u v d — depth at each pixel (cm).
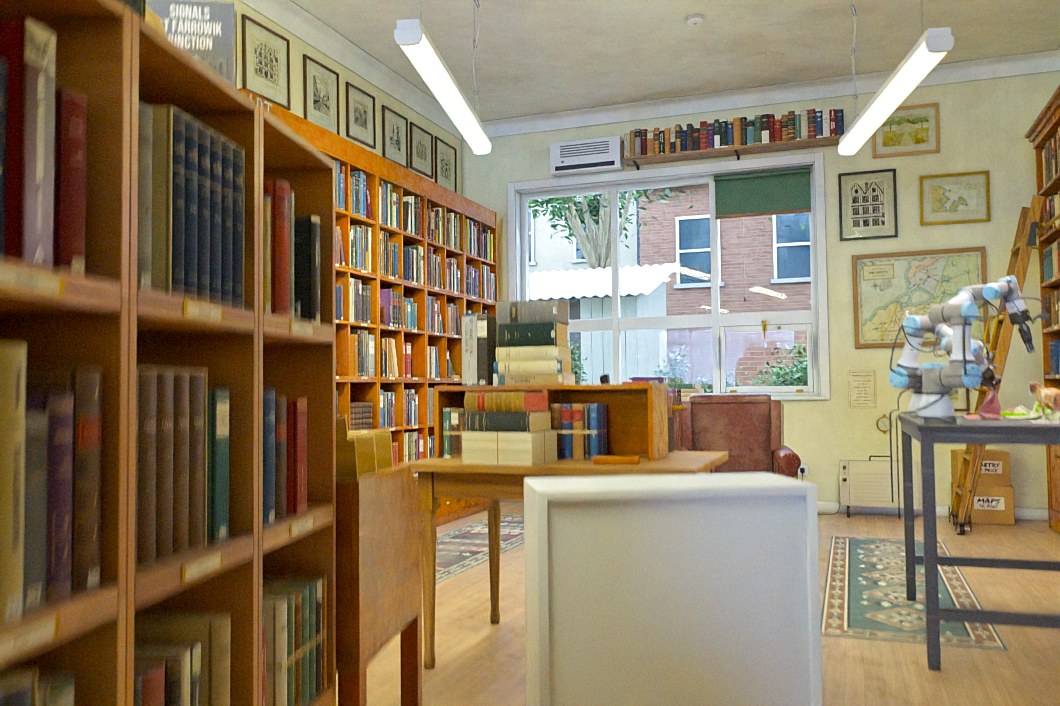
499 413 317.3
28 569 89.5
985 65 683.7
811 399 721.1
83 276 95.5
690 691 232.1
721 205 764.1
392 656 339.7
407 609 209.0
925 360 695.6
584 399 358.3
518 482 315.4
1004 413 359.3
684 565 233.5
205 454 126.1
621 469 296.6
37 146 90.1
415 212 645.3
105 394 102.1
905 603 411.3
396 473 201.6
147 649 122.3
